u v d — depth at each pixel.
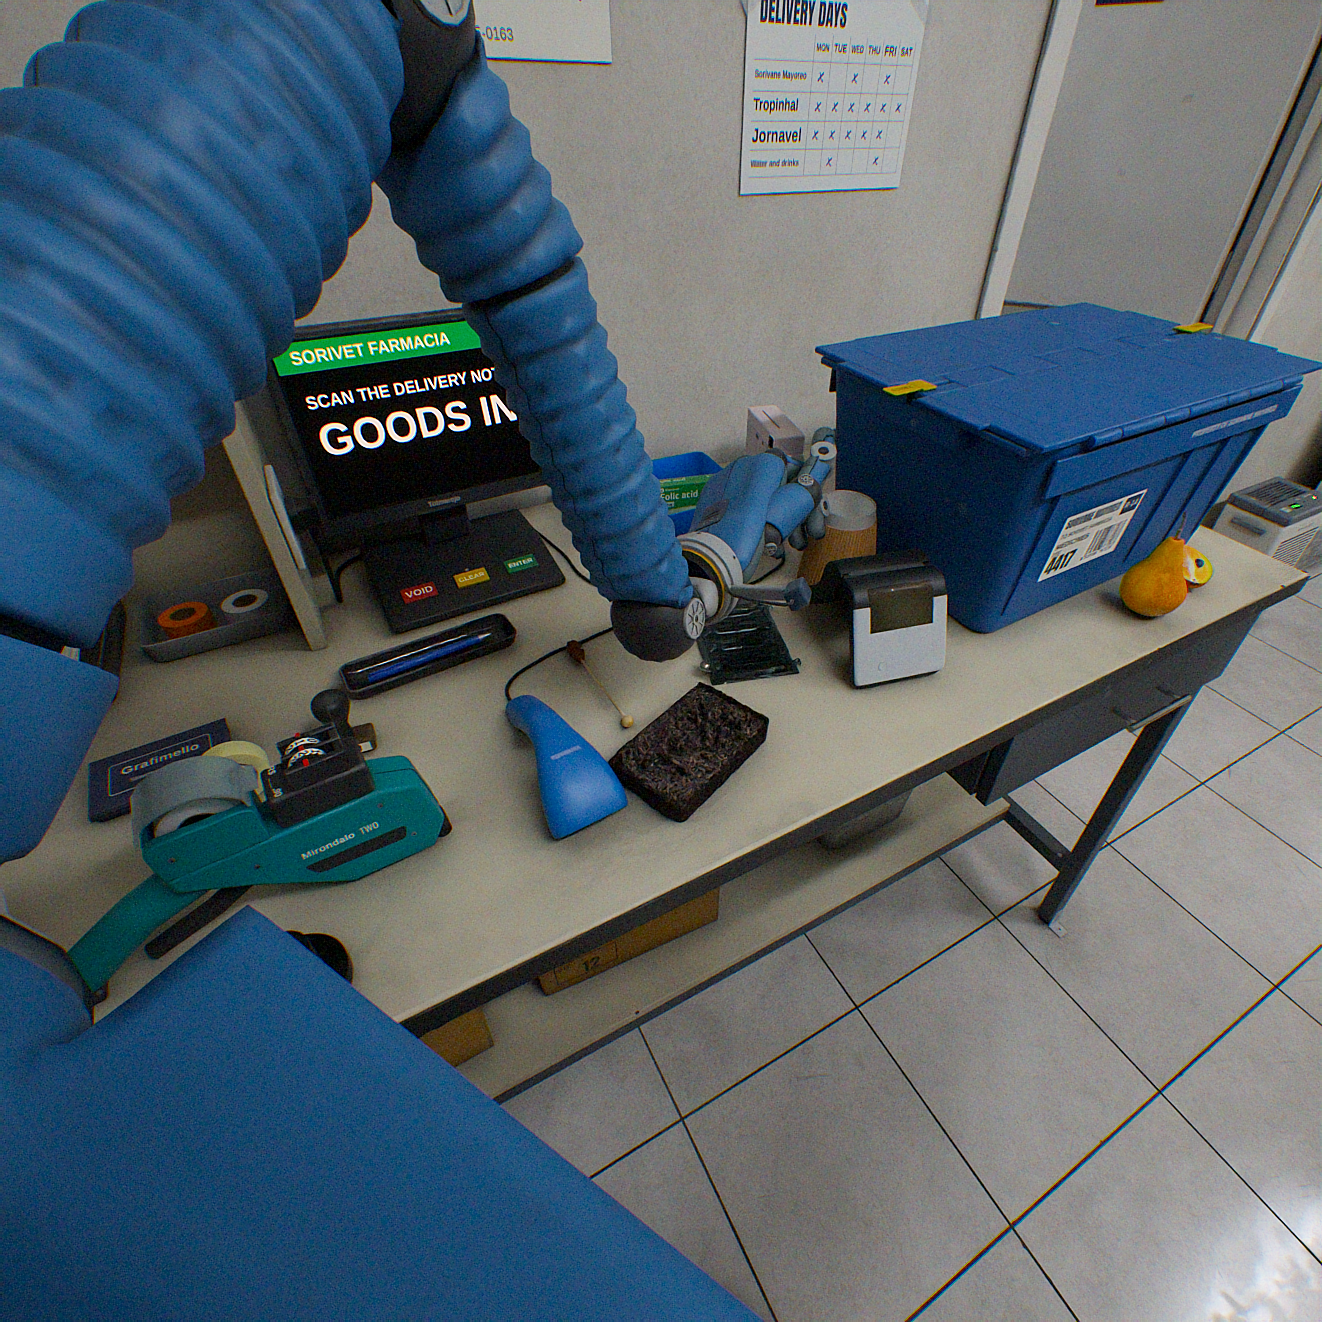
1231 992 1.450
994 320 0.986
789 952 1.497
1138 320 1.007
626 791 0.651
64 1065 0.163
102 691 0.232
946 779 1.591
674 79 0.853
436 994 0.504
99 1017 0.487
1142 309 1.990
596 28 0.785
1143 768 1.224
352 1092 0.161
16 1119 0.153
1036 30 1.056
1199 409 0.741
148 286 0.229
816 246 1.073
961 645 0.831
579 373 0.447
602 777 0.607
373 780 0.529
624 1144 1.220
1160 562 0.840
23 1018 0.172
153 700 0.729
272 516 0.694
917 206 1.123
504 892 0.568
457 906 0.558
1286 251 1.710
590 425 0.465
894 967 1.476
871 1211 1.155
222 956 0.184
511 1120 0.157
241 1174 0.149
